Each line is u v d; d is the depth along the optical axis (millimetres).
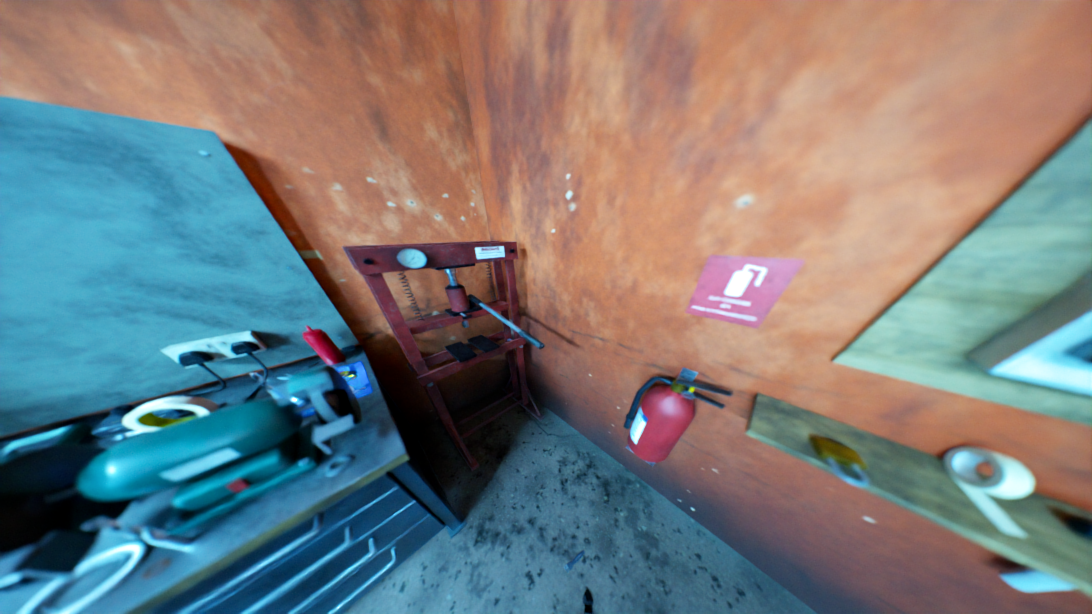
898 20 265
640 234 582
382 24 613
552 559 809
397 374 1081
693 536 867
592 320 841
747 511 714
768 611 695
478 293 1194
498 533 880
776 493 620
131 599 281
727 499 750
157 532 307
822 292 400
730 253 468
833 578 608
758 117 368
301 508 373
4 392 466
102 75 423
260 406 396
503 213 945
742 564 793
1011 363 267
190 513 353
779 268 425
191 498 343
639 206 554
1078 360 240
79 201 437
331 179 671
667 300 606
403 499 597
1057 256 252
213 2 460
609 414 1022
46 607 273
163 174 481
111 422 517
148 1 422
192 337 599
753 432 435
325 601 564
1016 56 233
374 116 676
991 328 297
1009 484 304
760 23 330
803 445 408
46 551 262
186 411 578
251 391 650
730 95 378
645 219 557
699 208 473
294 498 387
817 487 541
